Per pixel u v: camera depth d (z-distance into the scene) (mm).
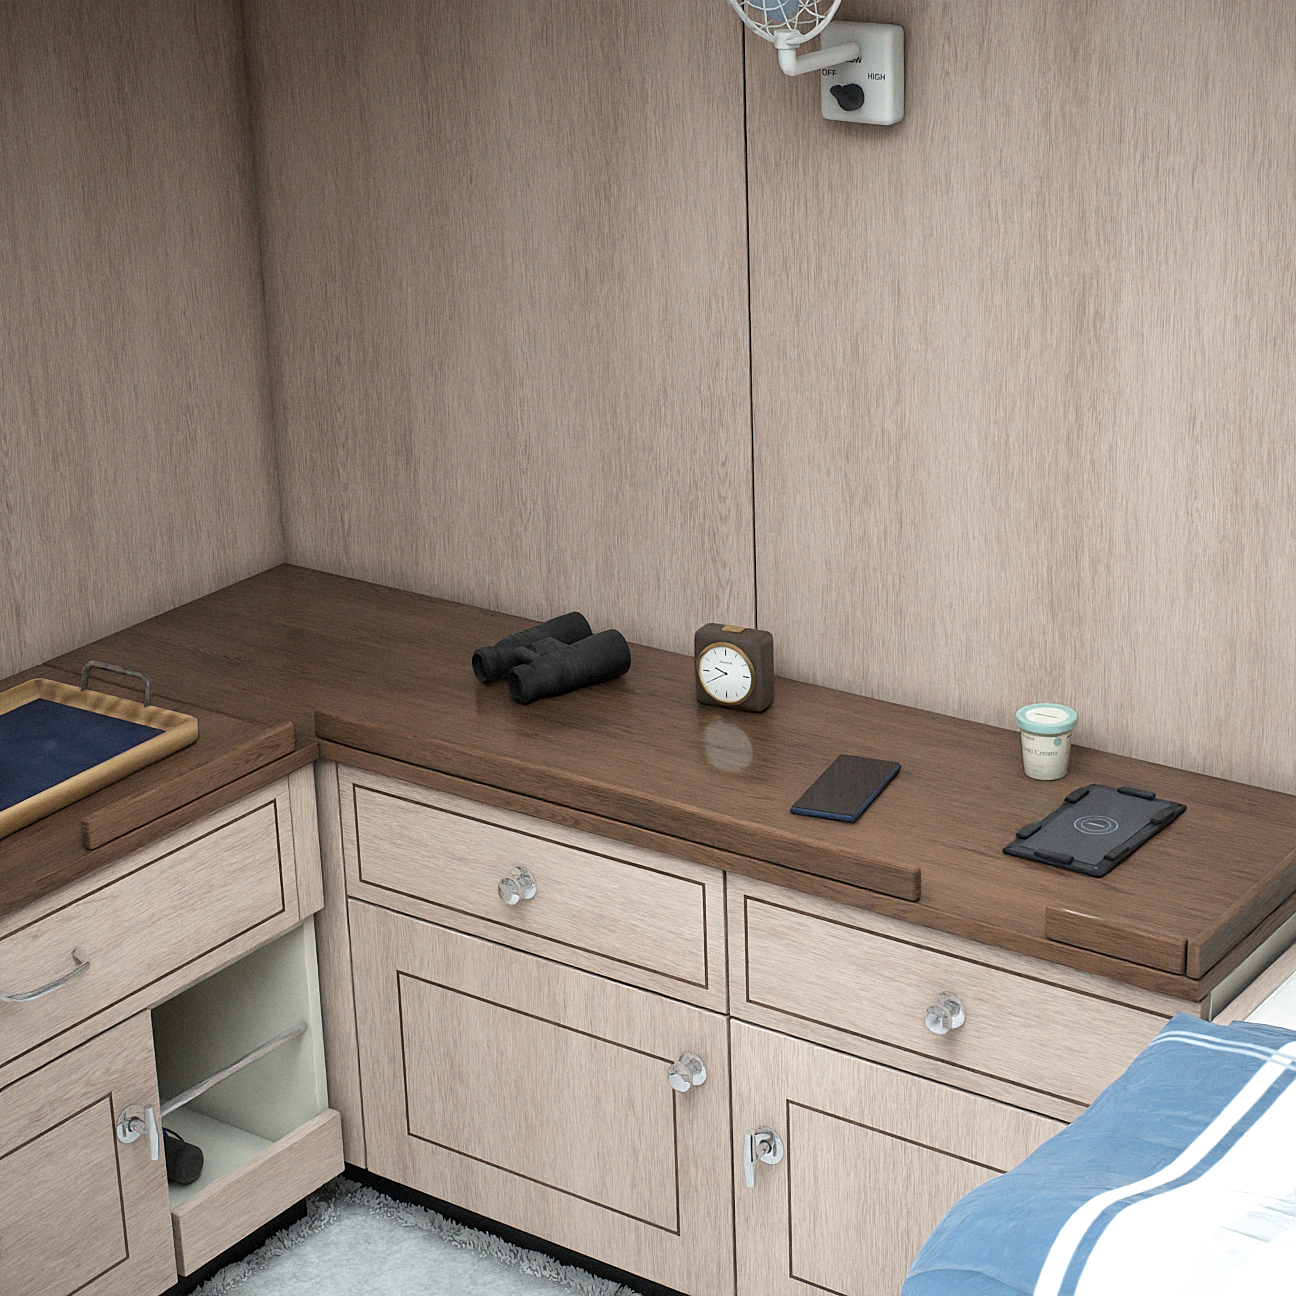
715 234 3145
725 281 3155
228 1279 3240
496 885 3039
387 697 3238
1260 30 2696
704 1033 2920
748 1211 2955
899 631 3150
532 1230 3163
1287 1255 1881
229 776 3010
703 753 3056
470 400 3433
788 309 3115
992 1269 1927
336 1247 3305
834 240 3053
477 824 3030
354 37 3378
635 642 3387
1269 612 2868
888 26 2910
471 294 3384
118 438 3424
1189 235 2801
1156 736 2990
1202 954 2523
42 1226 2906
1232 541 2870
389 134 3388
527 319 3343
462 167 3335
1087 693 3026
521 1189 3154
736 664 3145
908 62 2935
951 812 2890
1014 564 3034
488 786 2990
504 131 3282
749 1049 2888
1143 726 2996
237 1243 3273
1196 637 2927
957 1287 1926
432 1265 3264
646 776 3001
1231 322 2801
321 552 3663
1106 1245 1910
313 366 3575
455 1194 3223
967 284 2970
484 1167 3180
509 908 3038
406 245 3423
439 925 3117
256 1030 3302
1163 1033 2268
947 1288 1930
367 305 3490
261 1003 3282
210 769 2984
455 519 3505
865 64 2926
